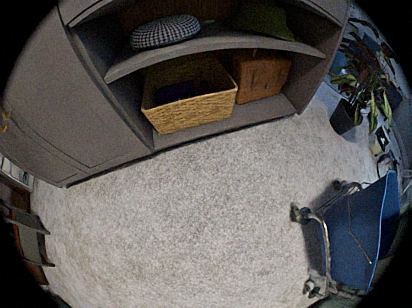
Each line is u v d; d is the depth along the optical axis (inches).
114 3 3.12
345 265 5.26
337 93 32.07
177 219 19.50
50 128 7.45
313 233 16.21
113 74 8.12
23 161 6.07
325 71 12.02
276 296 11.65
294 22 11.14
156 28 8.42
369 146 21.76
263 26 9.29
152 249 17.29
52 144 9.14
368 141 22.62
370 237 3.32
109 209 20.16
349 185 14.40
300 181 20.64
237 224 18.72
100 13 3.66
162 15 11.89
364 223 4.89
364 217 5.25
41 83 3.38
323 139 23.93
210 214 19.66
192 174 22.55
